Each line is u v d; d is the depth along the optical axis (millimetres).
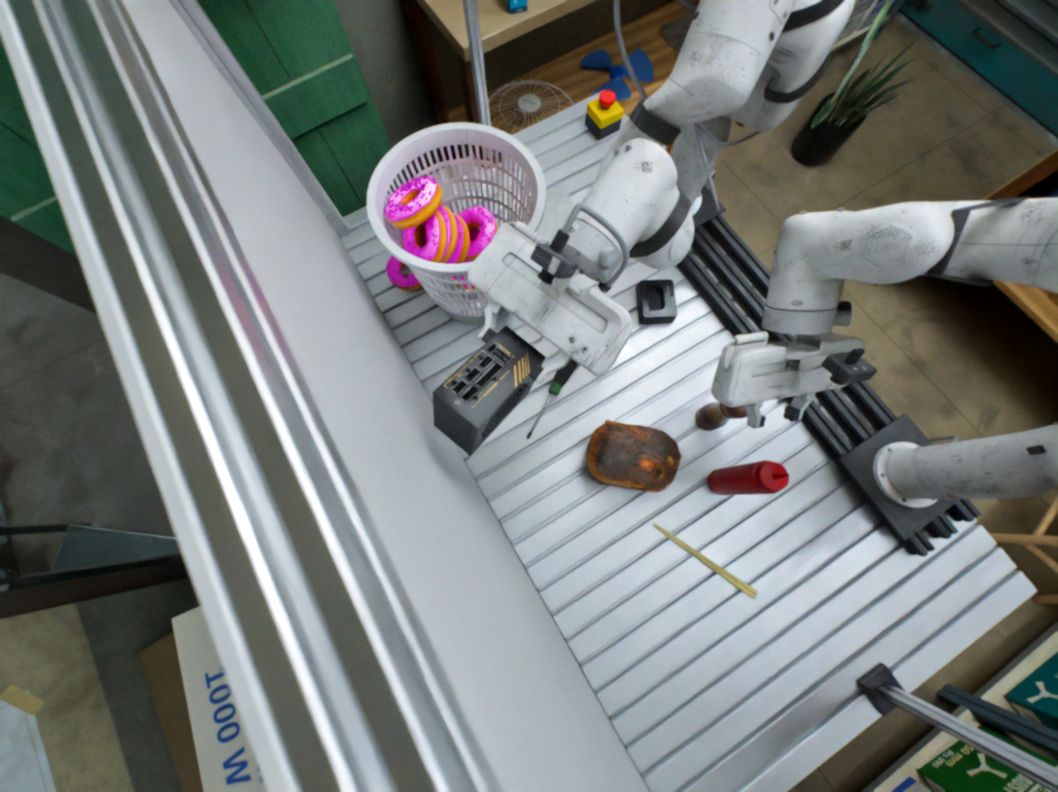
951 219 355
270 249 306
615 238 361
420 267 593
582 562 748
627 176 379
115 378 1590
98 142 134
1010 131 1851
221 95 483
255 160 456
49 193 790
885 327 1606
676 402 813
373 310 745
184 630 444
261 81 838
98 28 145
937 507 719
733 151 1841
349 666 91
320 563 97
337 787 85
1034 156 1813
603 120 937
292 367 135
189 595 703
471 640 243
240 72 601
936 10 1949
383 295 884
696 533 747
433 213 620
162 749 540
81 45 143
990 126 1860
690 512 757
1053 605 1339
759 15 337
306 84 877
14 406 1565
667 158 377
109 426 1539
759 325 845
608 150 452
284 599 98
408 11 1055
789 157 1829
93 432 1534
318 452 122
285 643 92
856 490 764
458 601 262
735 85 367
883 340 1591
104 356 1615
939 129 1859
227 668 91
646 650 698
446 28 892
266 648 92
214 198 155
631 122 426
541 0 907
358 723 94
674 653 696
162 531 1436
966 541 737
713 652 696
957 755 1114
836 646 696
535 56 1391
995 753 500
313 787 85
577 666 665
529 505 776
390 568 120
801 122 1880
